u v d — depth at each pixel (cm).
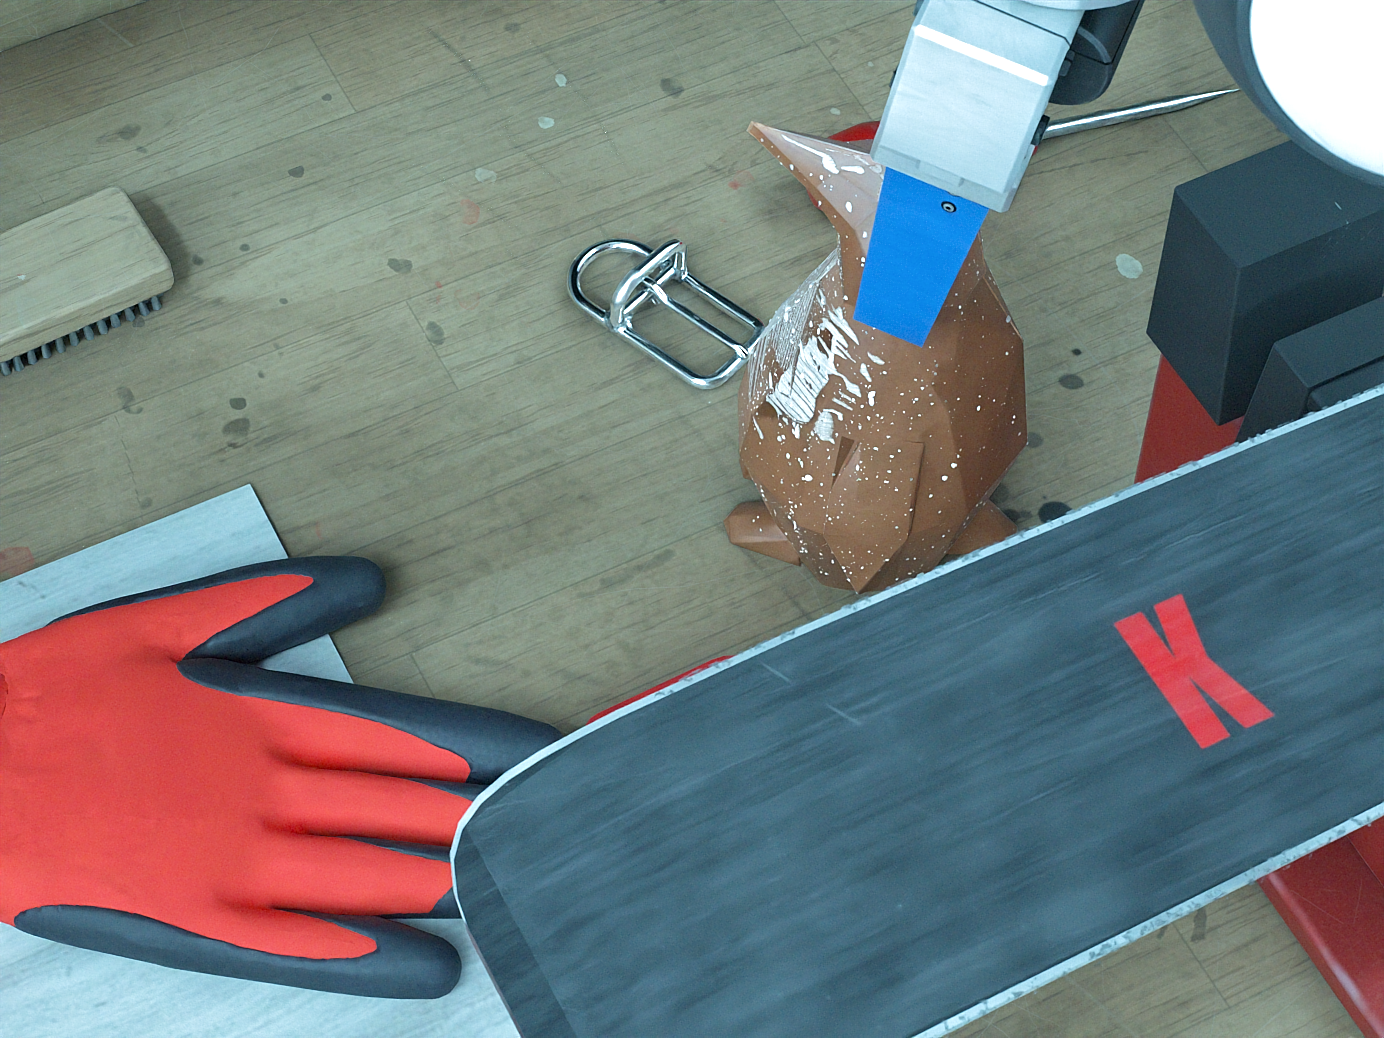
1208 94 99.8
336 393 93.0
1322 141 52.4
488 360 93.8
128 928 79.2
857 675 66.8
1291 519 69.3
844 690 66.6
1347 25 49.8
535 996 63.3
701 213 97.4
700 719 66.3
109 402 92.8
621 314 93.4
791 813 64.8
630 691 86.6
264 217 97.3
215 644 84.9
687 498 90.6
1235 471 70.2
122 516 90.2
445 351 94.0
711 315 94.8
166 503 90.5
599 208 97.5
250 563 88.9
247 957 79.2
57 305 92.3
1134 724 66.1
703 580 88.8
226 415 92.5
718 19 102.6
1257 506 69.6
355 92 100.6
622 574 89.0
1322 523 69.3
